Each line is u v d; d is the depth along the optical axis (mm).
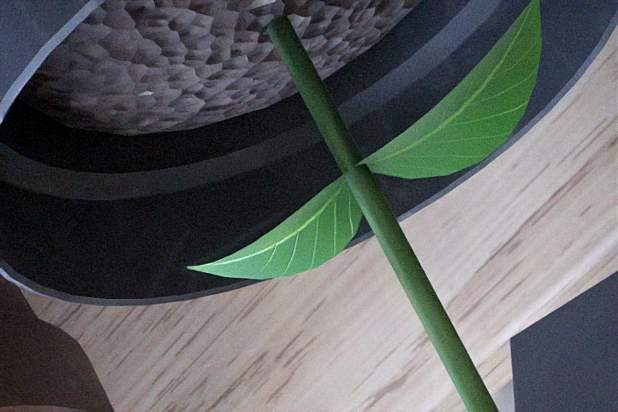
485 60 196
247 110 243
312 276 340
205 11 211
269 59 226
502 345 308
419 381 321
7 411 251
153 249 246
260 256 215
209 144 254
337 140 210
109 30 210
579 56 237
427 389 320
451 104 200
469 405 197
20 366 258
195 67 221
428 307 201
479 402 196
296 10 218
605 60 287
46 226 234
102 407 273
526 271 301
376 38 242
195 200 254
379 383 329
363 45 241
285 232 211
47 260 229
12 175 231
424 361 320
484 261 308
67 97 222
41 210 235
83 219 241
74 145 242
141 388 382
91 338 394
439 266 316
